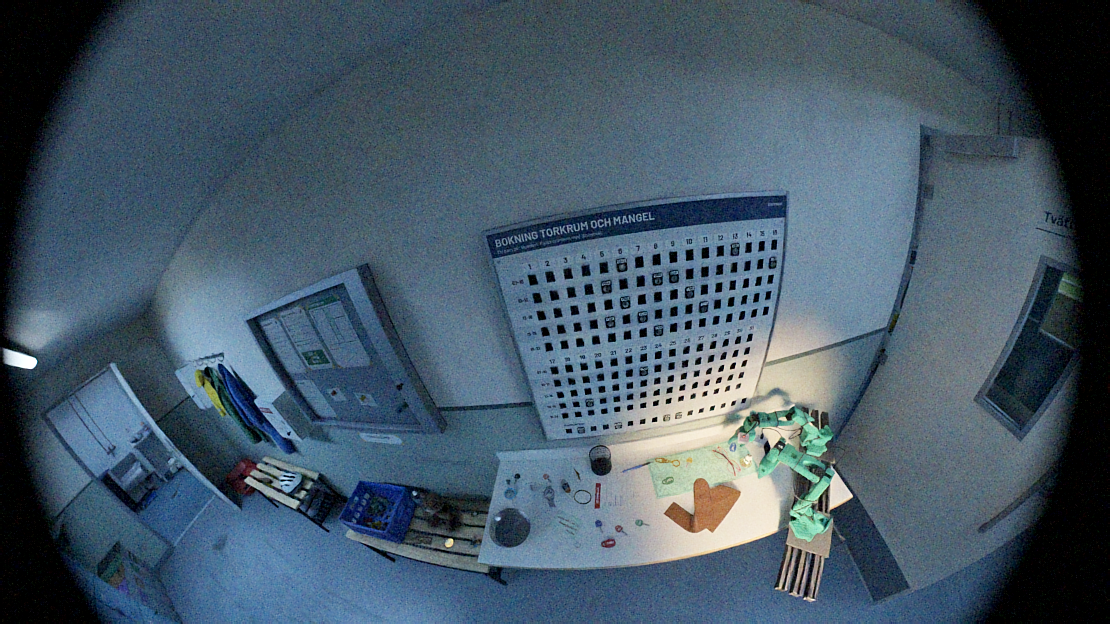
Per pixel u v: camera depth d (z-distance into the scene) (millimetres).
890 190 408
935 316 388
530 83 461
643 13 354
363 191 589
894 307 574
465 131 518
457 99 482
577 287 630
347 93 461
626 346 695
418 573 1164
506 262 615
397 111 493
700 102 440
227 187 565
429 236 641
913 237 442
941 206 298
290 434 1056
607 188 560
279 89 348
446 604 985
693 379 733
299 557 1137
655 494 752
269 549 1128
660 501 725
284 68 296
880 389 658
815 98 364
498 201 592
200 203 544
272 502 1506
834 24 234
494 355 795
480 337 769
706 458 810
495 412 912
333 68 389
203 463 1507
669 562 1036
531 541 694
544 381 769
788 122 416
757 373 709
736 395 755
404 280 703
